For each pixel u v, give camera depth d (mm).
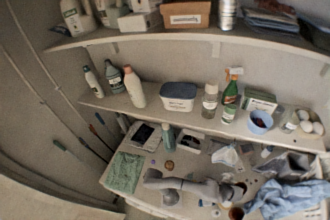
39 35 555
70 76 825
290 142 513
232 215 716
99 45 835
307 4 312
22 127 570
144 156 1064
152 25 425
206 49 639
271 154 933
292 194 574
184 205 806
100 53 887
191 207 792
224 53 620
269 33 296
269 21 307
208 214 748
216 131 617
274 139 537
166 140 1015
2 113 456
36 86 618
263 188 749
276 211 637
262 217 667
